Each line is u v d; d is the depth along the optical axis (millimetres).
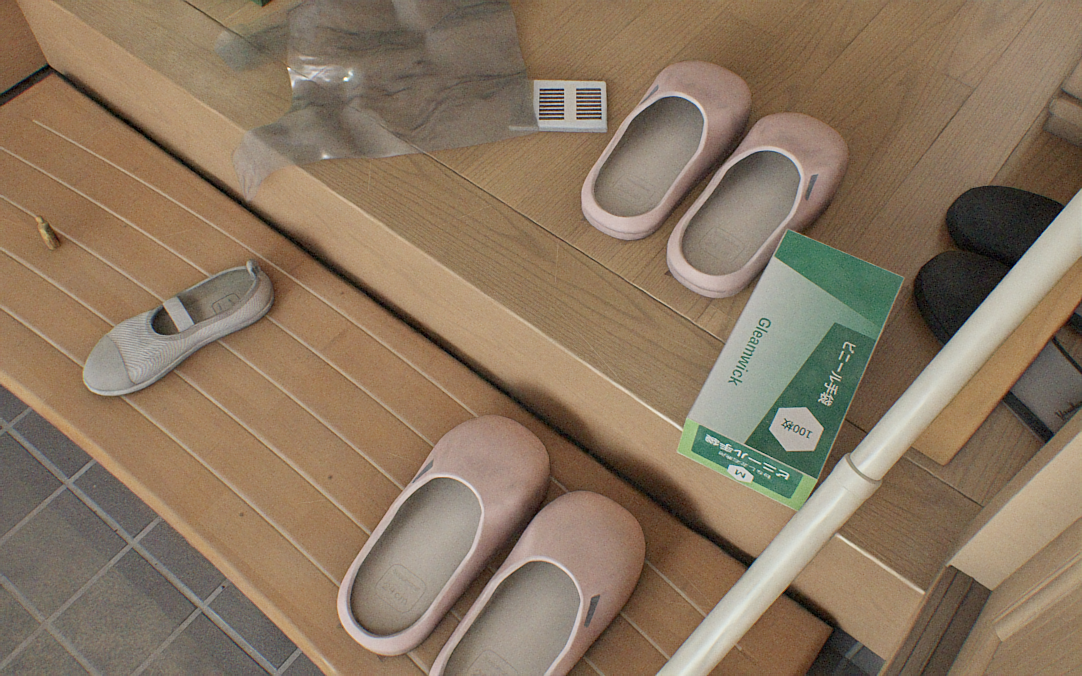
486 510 941
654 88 1074
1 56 1325
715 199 1052
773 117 1056
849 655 1067
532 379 1056
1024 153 1121
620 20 1226
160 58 1168
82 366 1095
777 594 597
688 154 1088
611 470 1051
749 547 992
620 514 956
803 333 901
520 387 1090
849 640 1035
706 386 867
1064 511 695
